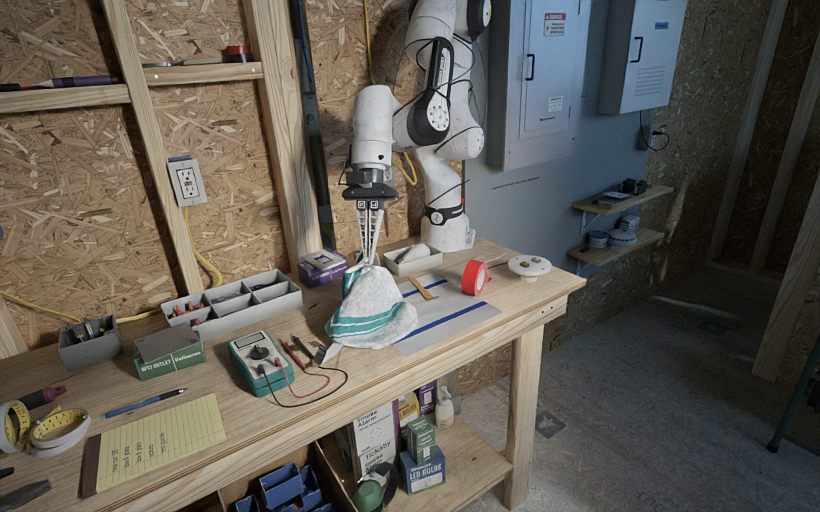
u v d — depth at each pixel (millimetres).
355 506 1183
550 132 1556
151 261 1157
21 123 931
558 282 1139
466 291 1076
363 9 1168
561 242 1975
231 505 1284
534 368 1270
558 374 2095
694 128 2354
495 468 1380
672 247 2664
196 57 1068
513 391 1283
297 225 1270
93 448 704
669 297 2677
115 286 1128
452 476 1363
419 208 1486
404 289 1151
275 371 807
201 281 1171
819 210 1665
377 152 934
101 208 1058
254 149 1212
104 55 971
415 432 1233
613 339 2322
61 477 666
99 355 934
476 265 1063
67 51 935
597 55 1713
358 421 1203
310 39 1117
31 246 1006
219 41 1085
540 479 1583
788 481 1519
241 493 1287
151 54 1017
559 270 1202
